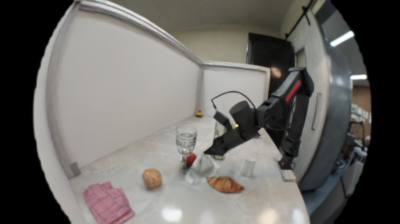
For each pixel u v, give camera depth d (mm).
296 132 309
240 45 1653
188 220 176
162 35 498
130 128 476
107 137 340
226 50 1760
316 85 529
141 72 485
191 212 203
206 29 1792
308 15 301
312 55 512
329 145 517
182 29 1932
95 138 276
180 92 928
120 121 410
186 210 208
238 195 268
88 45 163
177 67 803
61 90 101
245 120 271
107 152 335
